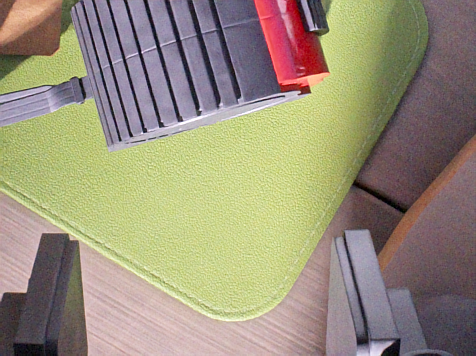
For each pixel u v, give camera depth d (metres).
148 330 0.379
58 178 0.382
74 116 0.387
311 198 0.391
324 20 0.342
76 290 0.192
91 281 0.380
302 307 0.386
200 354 0.379
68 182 0.382
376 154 0.399
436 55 0.409
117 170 0.385
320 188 0.392
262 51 0.323
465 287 0.347
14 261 0.378
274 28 0.326
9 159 0.382
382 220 0.395
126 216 0.383
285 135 0.394
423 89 0.406
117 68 0.327
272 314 0.385
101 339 0.376
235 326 0.382
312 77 0.341
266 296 0.383
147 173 0.386
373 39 0.404
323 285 0.389
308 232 0.389
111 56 0.328
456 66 0.409
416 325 0.180
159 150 0.388
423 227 0.349
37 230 0.381
